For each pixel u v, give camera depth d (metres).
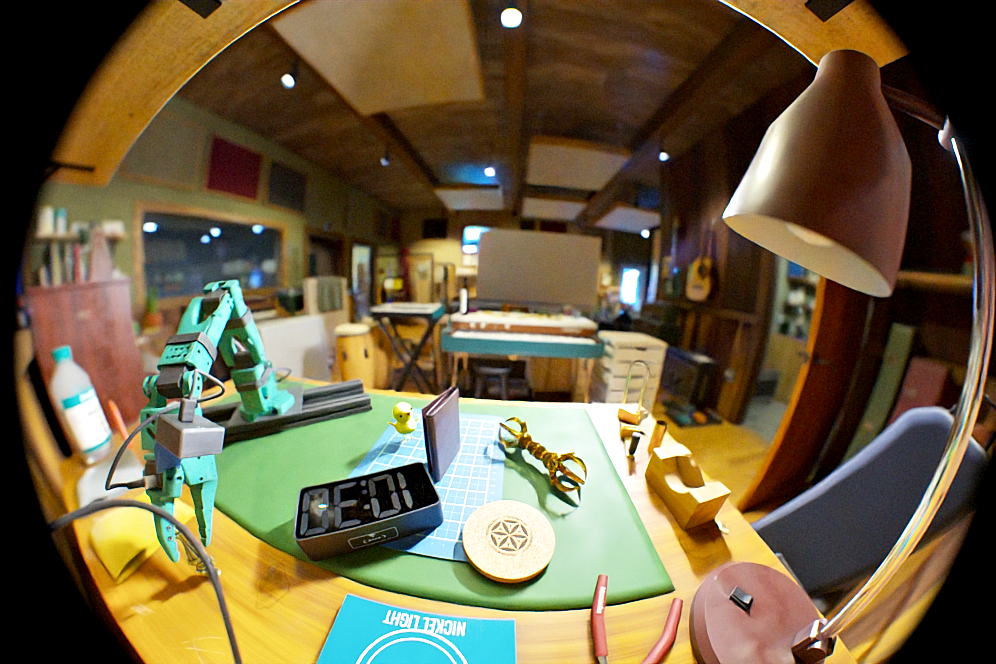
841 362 0.653
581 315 6.579
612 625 0.121
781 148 0.065
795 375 1.901
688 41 0.789
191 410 0.095
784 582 0.091
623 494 0.277
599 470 0.329
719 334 2.089
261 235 3.968
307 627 0.088
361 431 0.381
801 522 0.169
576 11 0.806
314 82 1.220
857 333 0.613
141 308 0.800
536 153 2.407
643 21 0.758
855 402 0.652
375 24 0.635
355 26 0.608
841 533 0.103
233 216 1.680
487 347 1.634
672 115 1.531
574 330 1.767
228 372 1.880
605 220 4.623
